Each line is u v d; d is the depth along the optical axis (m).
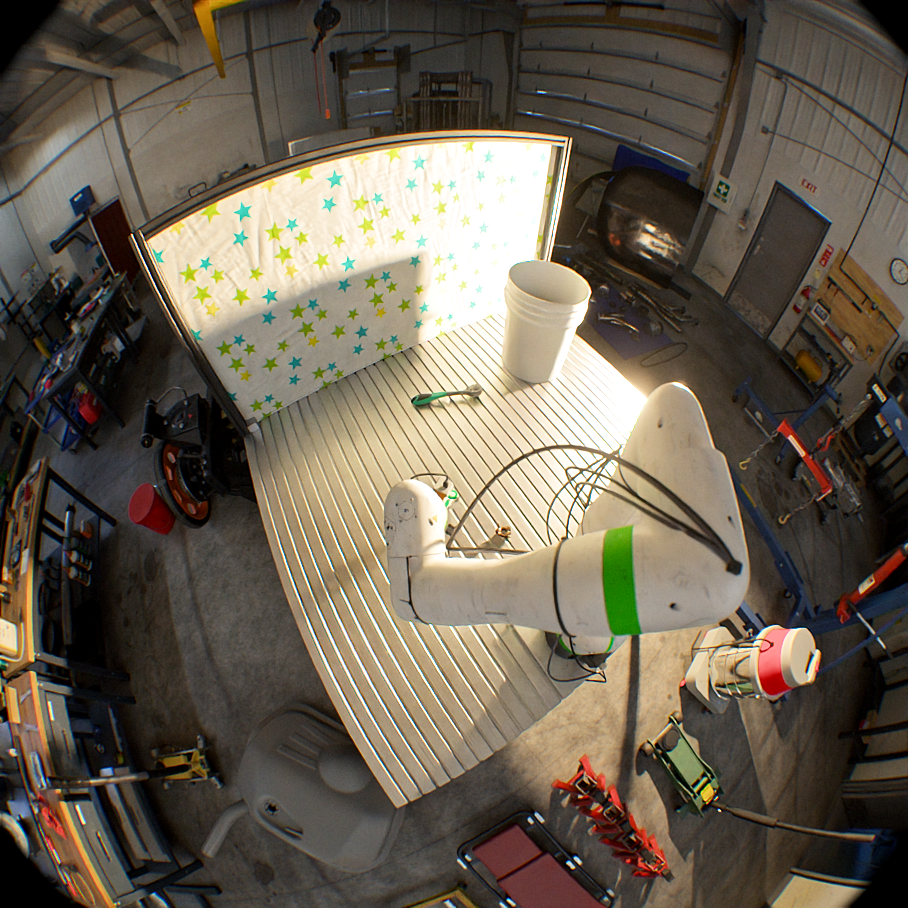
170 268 0.574
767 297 3.005
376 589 0.850
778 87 1.077
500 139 0.812
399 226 0.933
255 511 1.800
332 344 1.117
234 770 0.956
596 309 3.070
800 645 0.731
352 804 0.796
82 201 2.202
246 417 1.080
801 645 0.730
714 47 1.321
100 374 1.978
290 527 0.919
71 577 1.014
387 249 0.973
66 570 0.987
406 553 0.500
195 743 0.979
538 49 3.330
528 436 1.129
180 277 0.612
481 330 1.436
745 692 0.900
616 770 1.078
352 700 0.672
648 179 2.892
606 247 3.714
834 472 1.653
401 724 0.648
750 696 0.858
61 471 1.762
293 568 0.851
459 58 4.717
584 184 3.357
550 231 1.243
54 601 0.986
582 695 1.327
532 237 1.270
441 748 0.618
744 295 3.338
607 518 0.557
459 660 0.747
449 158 0.828
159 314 3.166
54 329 2.772
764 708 1.091
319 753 0.964
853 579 1.424
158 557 1.544
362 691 0.688
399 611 0.494
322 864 0.731
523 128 4.941
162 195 3.696
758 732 1.011
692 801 0.799
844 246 1.552
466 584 0.427
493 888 0.717
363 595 0.838
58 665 0.542
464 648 0.766
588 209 4.926
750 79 1.270
